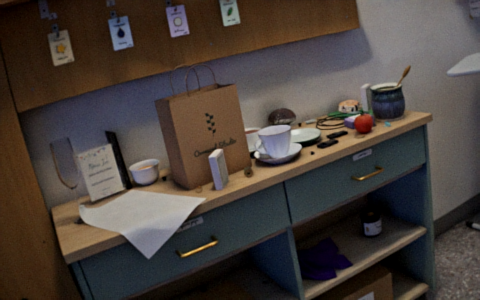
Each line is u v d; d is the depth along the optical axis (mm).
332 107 1754
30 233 1175
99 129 1297
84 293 994
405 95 1962
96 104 1280
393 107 1472
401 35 1893
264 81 1575
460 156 2255
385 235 1670
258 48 1479
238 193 1157
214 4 1370
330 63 1715
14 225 1146
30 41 1098
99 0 1181
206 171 1219
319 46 1675
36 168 1211
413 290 1730
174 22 1260
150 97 1368
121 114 1327
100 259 1005
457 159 2245
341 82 1758
